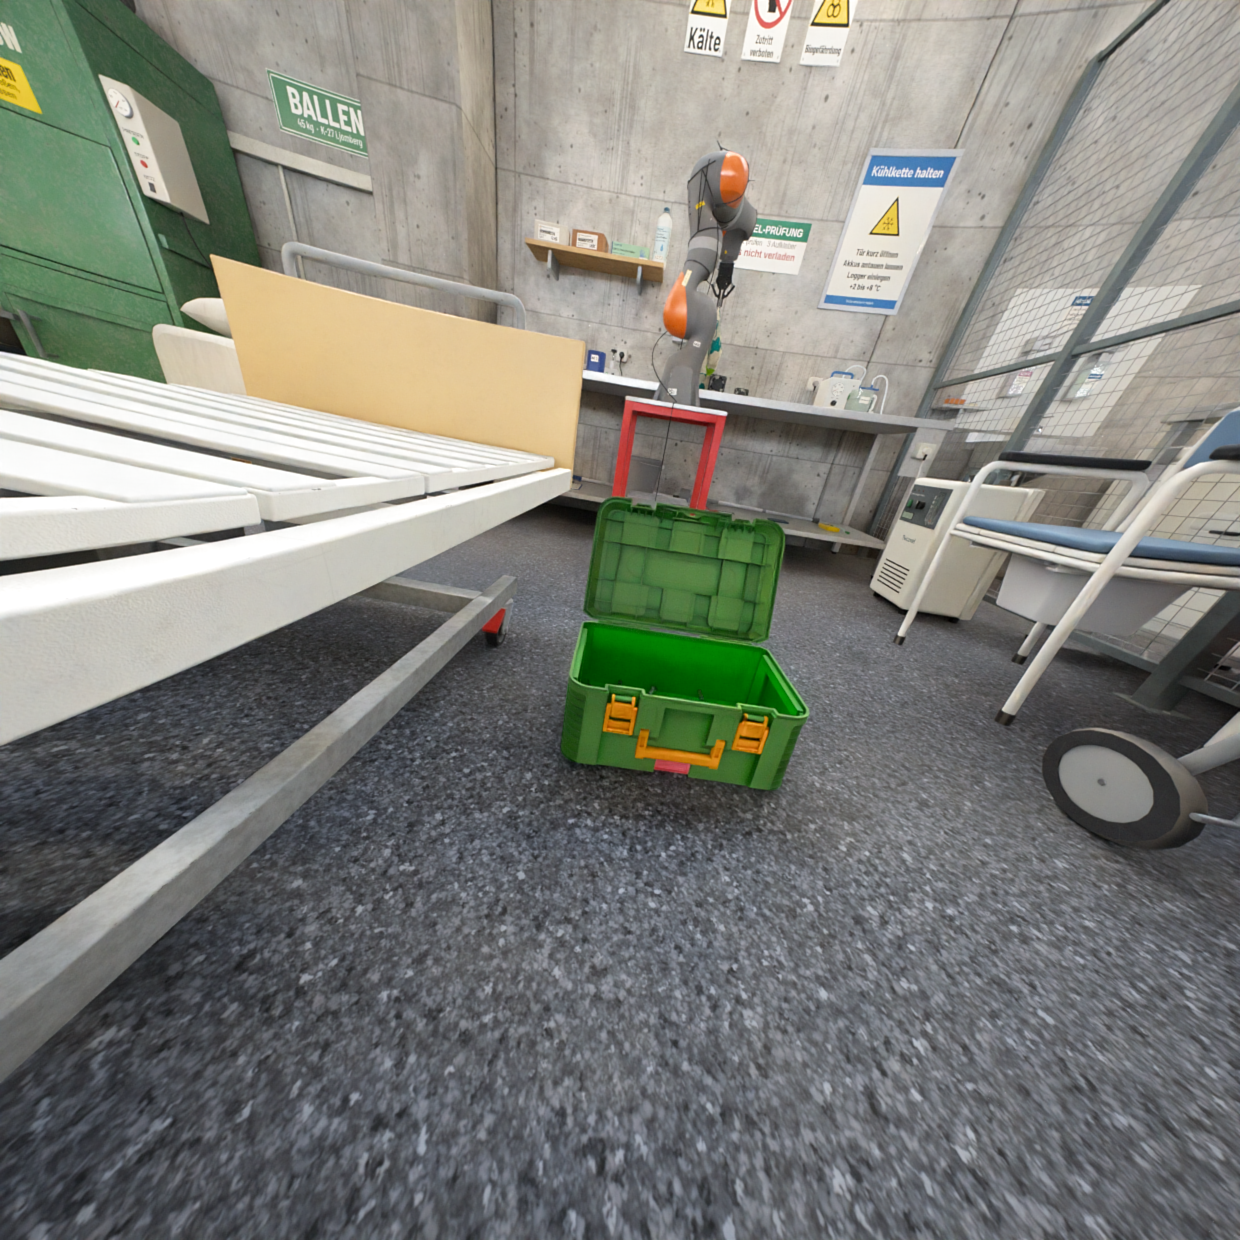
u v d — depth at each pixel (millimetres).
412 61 2354
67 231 2609
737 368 3019
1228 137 1821
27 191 2573
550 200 2814
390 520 452
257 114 2867
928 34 2497
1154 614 1273
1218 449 1006
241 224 2955
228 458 2144
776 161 2663
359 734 607
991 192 2652
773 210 2729
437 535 549
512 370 1236
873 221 2706
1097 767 902
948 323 2848
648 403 1936
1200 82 2525
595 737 780
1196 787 803
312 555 354
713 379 2475
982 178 2636
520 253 2919
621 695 761
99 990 377
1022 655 1697
